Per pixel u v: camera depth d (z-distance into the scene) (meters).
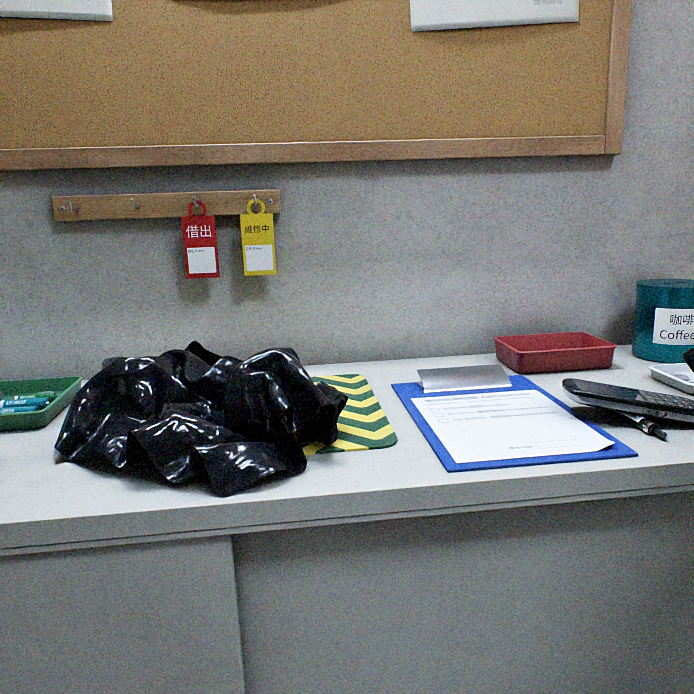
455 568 0.490
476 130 0.739
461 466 0.466
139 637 0.449
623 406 0.537
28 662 0.443
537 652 0.520
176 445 0.460
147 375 0.559
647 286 0.740
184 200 0.716
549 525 0.492
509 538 0.490
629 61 0.754
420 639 0.502
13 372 0.751
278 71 0.696
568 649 0.523
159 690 0.462
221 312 0.765
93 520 0.418
